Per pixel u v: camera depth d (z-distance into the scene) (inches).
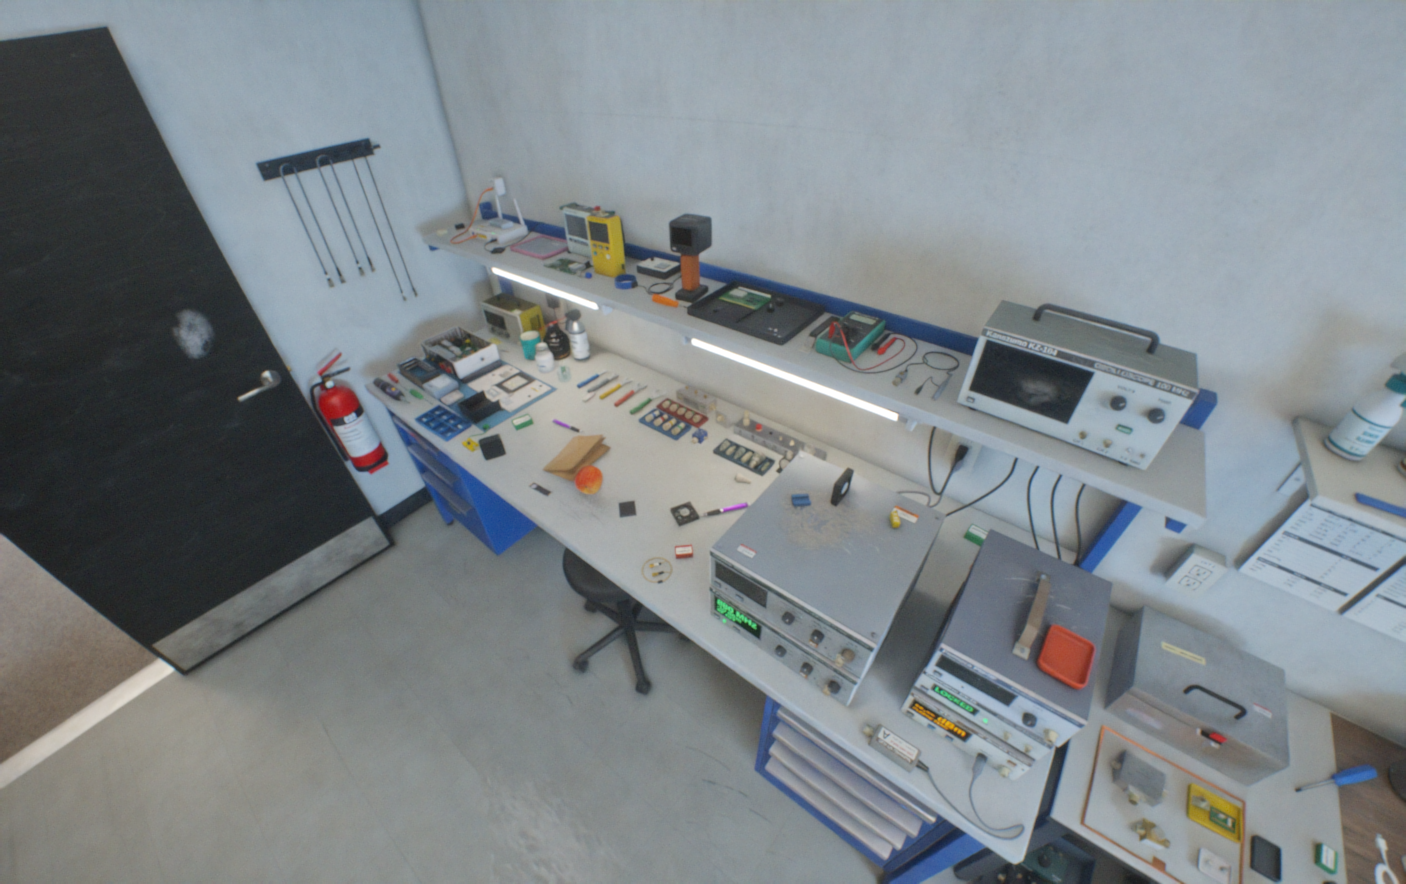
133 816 57.74
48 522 53.85
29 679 71.75
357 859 55.83
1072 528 47.13
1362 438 26.70
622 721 68.74
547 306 86.38
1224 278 30.77
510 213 79.14
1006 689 28.72
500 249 67.01
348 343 78.97
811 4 38.16
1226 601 40.60
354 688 72.63
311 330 73.90
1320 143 24.50
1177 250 31.78
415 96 72.10
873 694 38.73
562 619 81.33
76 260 47.62
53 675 72.54
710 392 71.10
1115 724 39.66
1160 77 27.84
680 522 52.47
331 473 79.36
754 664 41.10
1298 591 35.77
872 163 42.00
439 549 93.11
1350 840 30.85
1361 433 26.66
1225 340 32.38
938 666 31.54
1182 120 28.22
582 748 66.08
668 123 52.52
